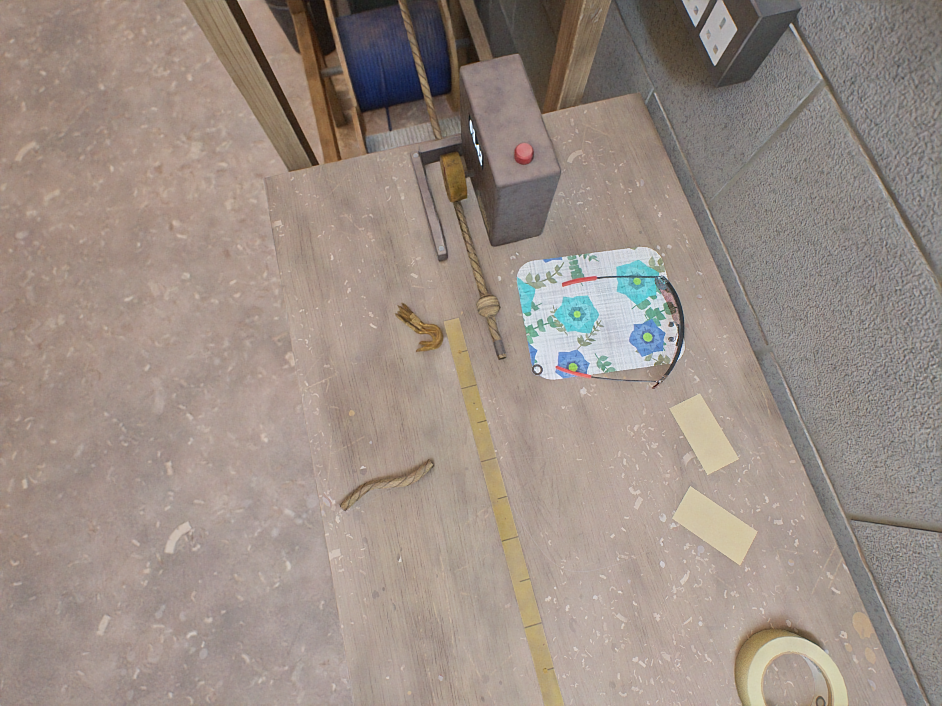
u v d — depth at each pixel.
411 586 0.541
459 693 0.513
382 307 0.629
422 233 0.657
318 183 0.679
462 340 0.614
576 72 0.736
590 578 0.541
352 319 0.625
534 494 0.565
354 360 0.610
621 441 0.581
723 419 0.587
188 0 0.495
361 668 0.520
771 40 0.476
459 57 1.609
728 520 0.555
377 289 0.635
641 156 0.686
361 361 0.610
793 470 0.570
